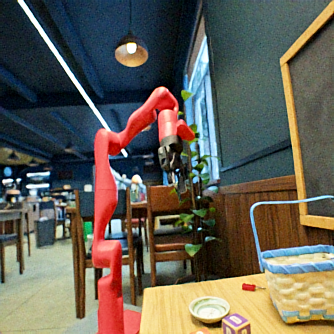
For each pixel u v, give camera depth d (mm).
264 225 972
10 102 4546
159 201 1446
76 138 8080
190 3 2319
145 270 2419
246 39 1048
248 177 1128
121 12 2729
